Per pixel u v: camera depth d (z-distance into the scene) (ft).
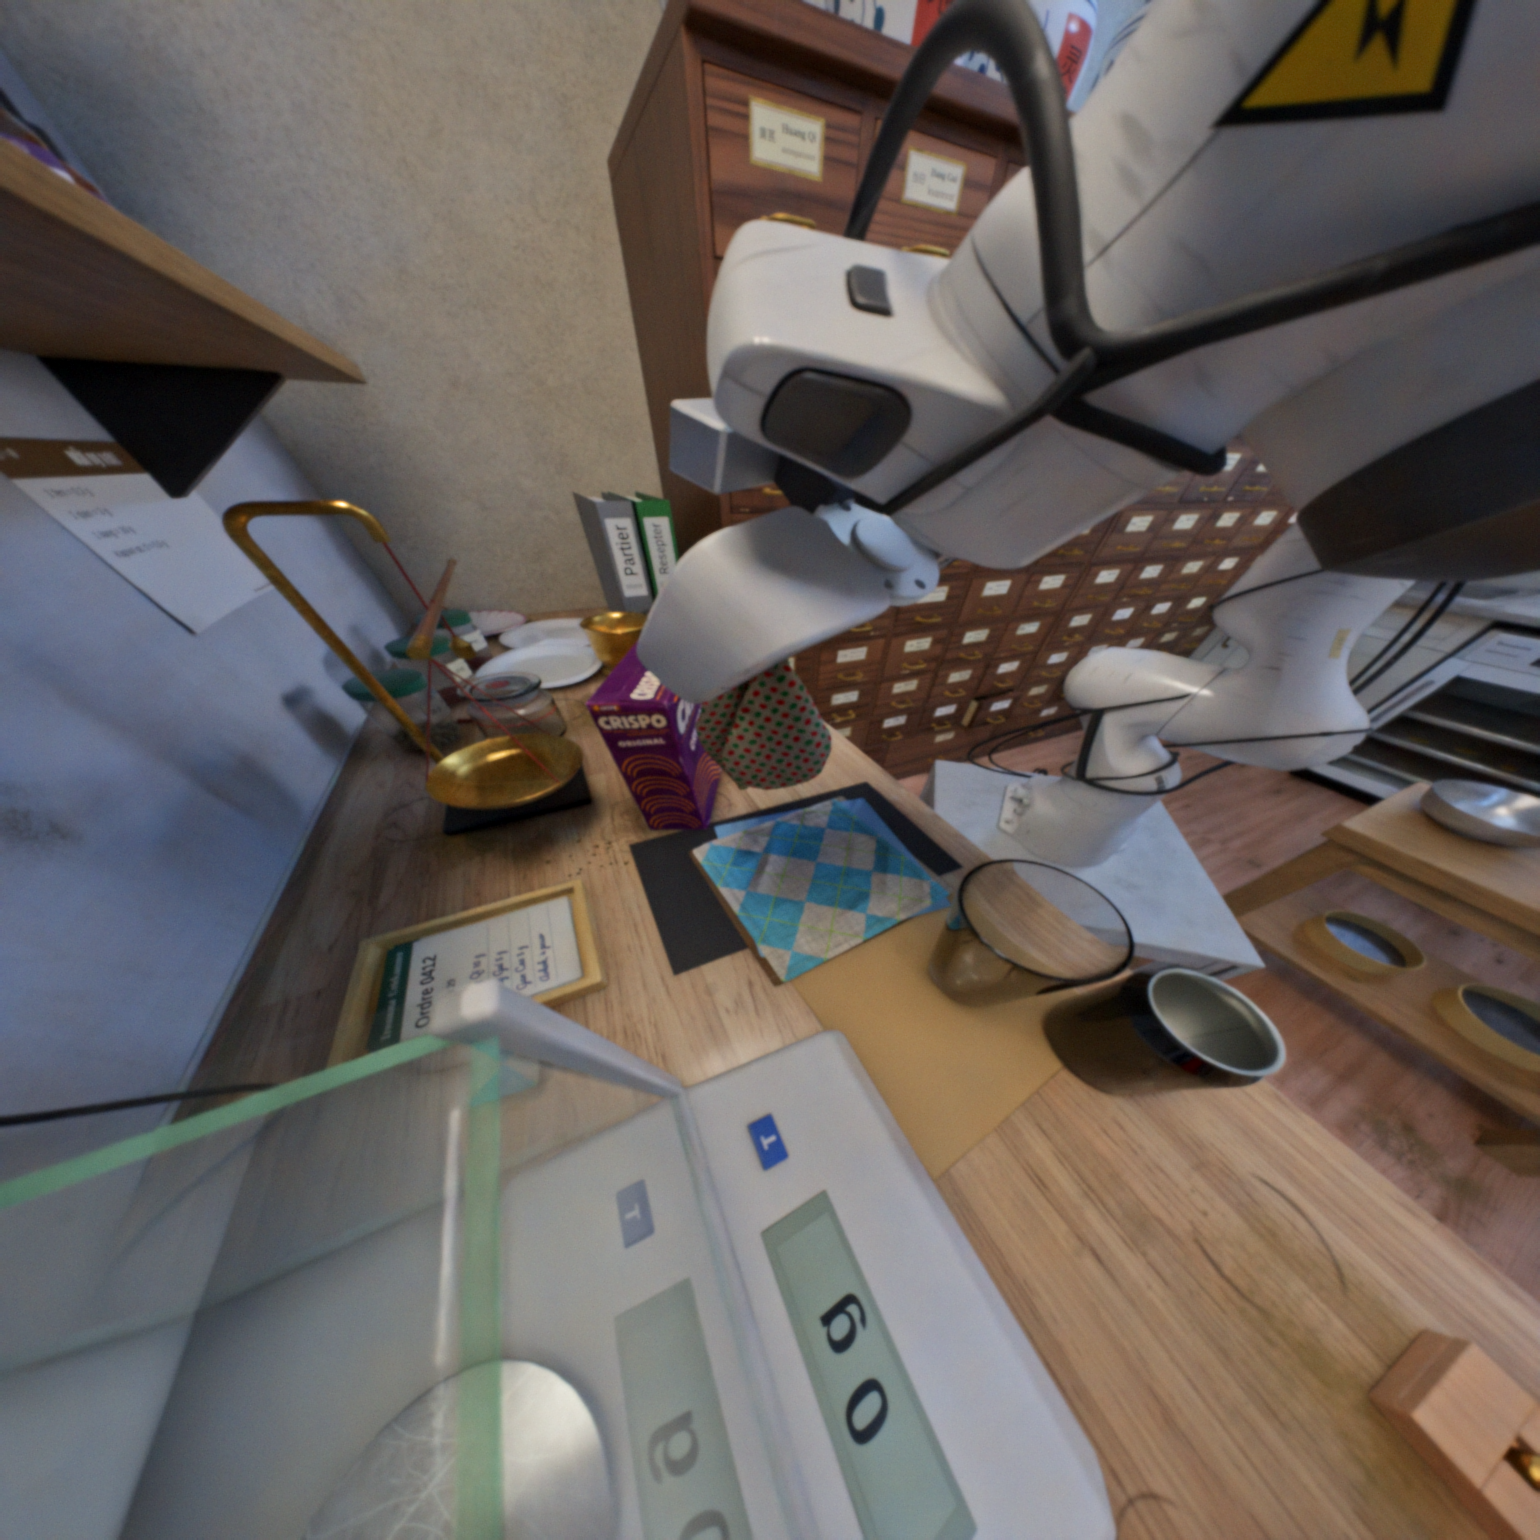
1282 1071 3.179
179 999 0.965
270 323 0.946
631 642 2.381
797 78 1.573
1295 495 0.477
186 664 1.317
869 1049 0.985
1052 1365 0.645
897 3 1.722
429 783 1.206
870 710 4.457
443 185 2.101
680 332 2.177
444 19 1.830
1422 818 2.861
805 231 0.341
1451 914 2.600
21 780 0.856
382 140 1.965
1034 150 0.233
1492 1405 0.589
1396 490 0.392
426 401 2.578
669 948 1.174
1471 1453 0.560
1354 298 0.222
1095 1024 0.854
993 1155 0.839
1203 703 1.446
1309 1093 3.070
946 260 0.367
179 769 1.169
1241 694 1.388
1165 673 1.522
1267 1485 0.571
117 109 1.718
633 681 1.187
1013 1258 0.731
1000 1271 0.719
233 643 1.533
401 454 2.696
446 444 2.740
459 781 1.283
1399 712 5.055
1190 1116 0.895
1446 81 0.177
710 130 1.577
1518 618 4.175
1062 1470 0.522
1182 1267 0.726
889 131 0.318
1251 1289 0.708
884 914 1.264
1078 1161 0.834
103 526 1.228
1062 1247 0.742
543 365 2.655
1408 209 0.208
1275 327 0.259
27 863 0.818
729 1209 0.637
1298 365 0.284
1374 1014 3.046
